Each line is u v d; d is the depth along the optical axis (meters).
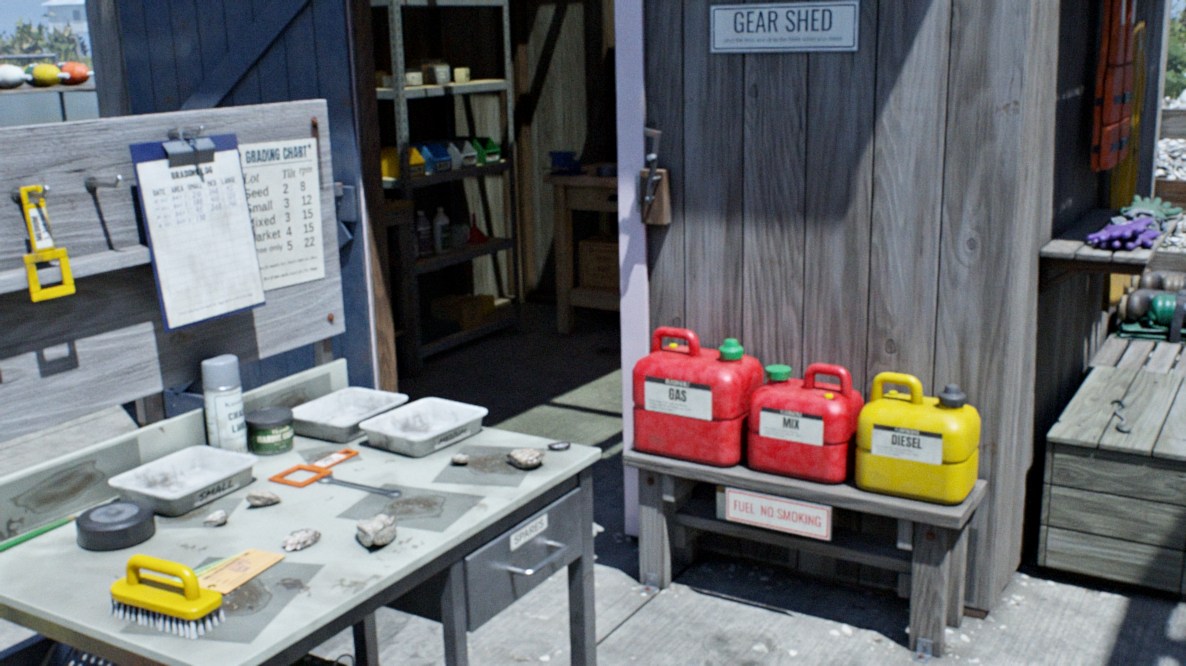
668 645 3.219
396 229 5.571
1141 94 4.151
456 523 1.908
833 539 3.295
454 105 6.507
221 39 4.250
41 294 1.823
